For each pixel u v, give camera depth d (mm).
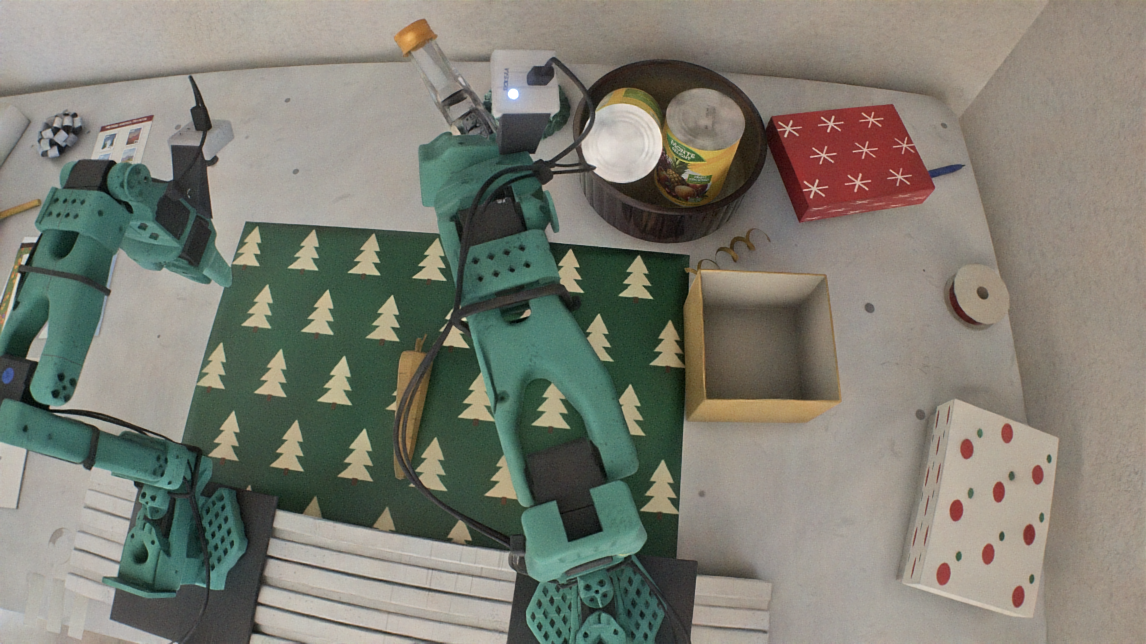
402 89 718
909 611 512
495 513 546
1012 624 503
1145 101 452
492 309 306
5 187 679
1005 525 489
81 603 501
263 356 596
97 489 510
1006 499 497
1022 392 587
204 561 469
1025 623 503
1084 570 513
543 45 732
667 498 551
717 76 631
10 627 1120
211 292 621
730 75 729
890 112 637
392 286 624
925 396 586
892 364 598
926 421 576
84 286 311
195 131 399
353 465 559
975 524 490
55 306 302
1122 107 481
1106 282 517
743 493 553
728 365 593
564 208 658
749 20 674
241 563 480
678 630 468
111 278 628
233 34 702
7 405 275
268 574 484
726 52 726
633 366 596
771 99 716
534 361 297
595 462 287
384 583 485
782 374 590
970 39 651
